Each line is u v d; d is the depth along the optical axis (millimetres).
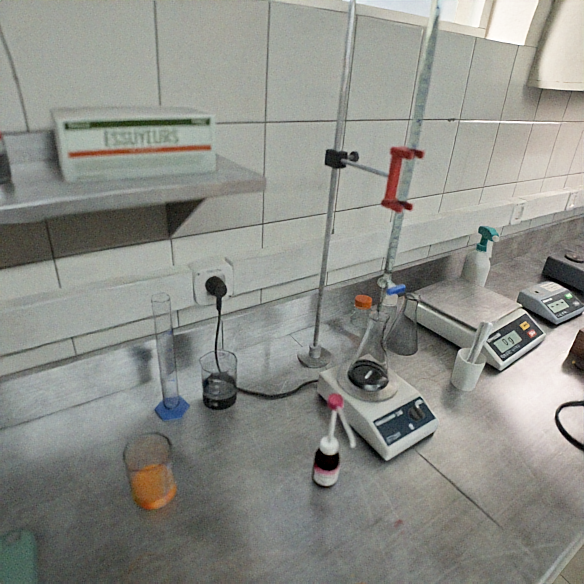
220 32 675
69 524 596
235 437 764
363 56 849
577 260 1408
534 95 1251
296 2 850
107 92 622
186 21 639
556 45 1119
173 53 650
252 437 767
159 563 559
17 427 743
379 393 794
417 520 642
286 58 759
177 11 625
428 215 1192
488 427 824
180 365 906
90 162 511
